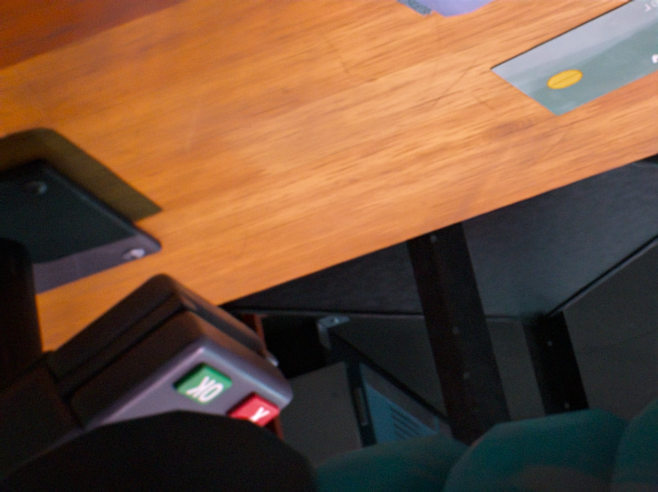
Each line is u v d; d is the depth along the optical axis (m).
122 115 0.575
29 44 0.524
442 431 3.707
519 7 0.576
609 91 0.646
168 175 0.621
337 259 0.724
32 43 0.524
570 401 3.021
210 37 0.546
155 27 0.533
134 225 0.644
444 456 0.052
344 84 0.594
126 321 0.563
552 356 3.063
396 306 2.854
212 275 0.708
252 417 0.603
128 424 0.055
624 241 2.848
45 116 0.564
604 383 4.161
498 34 0.589
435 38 0.581
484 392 2.159
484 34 0.587
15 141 0.573
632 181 2.639
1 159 0.582
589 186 2.615
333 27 0.559
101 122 0.576
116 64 0.546
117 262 0.663
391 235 0.716
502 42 0.594
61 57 0.535
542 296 2.980
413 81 0.604
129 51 0.542
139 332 0.560
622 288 3.609
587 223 2.742
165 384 0.557
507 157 0.677
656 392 4.332
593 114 0.661
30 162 0.588
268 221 0.675
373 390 3.306
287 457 0.052
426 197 0.691
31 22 0.514
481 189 0.697
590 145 0.685
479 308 2.226
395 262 2.690
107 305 0.708
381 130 0.630
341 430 3.244
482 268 2.800
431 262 2.233
